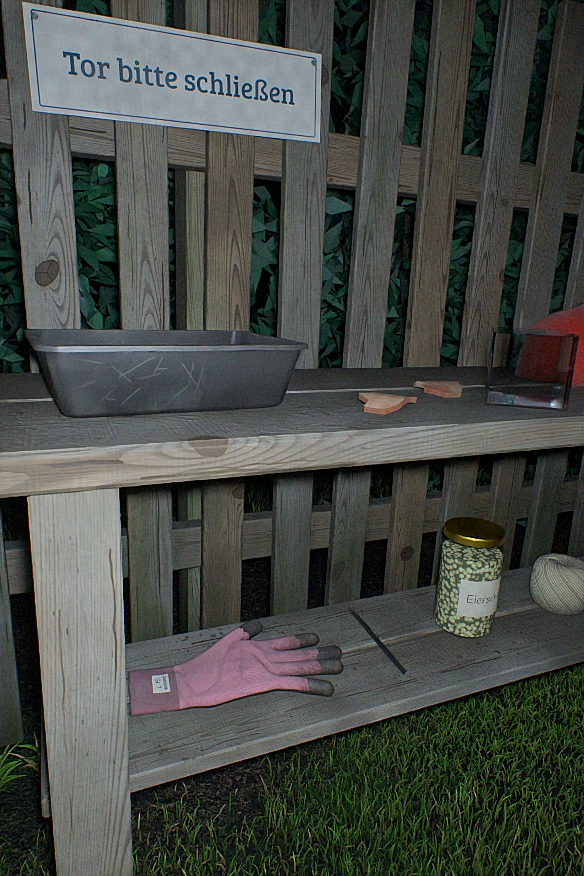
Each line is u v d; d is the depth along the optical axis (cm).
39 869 73.6
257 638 76.1
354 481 98.9
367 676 69.5
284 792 85.3
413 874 73.2
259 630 74.1
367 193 86.9
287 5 77.1
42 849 76.2
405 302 197.8
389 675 69.8
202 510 90.3
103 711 44.8
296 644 72.4
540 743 96.9
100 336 58.5
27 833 78.3
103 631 43.2
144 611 89.3
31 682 107.6
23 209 70.1
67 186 71.3
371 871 73.1
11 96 66.9
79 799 45.9
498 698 106.4
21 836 77.9
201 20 77.9
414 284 94.3
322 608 84.0
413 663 72.3
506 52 90.1
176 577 148.8
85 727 44.5
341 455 45.8
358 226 87.8
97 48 68.6
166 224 76.9
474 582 75.7
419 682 68.8
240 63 75.1
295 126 79.9
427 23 192.2
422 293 94.9
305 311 87.6
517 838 80.3
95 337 58.3
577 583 82.3
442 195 91.8
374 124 84.6
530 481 122.5
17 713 85.5
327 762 89.5
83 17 67.3
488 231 97.0
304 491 95.6
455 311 181.4
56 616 41.5
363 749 95.2
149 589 88.7
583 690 110.6
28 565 83.0
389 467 217.8
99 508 40.8
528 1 89.4
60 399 44.9
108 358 44.5
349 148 86.4
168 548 88.3
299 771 90.4
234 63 74.9
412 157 90.8
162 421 46.5
